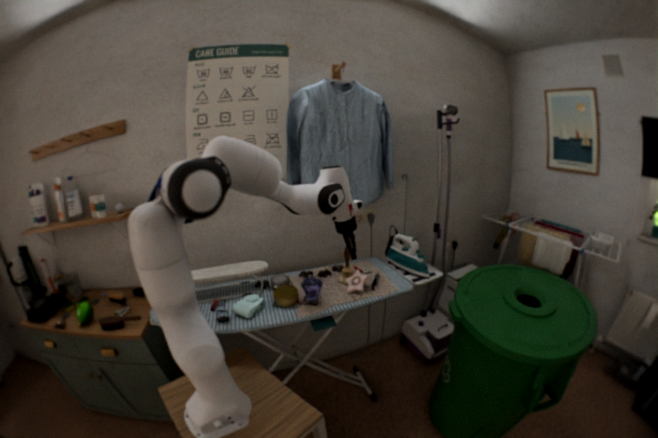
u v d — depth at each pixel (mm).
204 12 754
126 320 620
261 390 568
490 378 551
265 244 1147
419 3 1036
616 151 769
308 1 913
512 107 1626
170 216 348
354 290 895
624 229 758
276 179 502
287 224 1165
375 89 1163
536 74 1275
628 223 723
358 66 1100
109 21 540
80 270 768
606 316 820
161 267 322
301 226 1193
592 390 531
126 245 877
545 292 678
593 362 726
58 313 514
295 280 983
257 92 967
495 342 535
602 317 856
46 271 595
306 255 1238
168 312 381
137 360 612
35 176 545
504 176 1749
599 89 767
